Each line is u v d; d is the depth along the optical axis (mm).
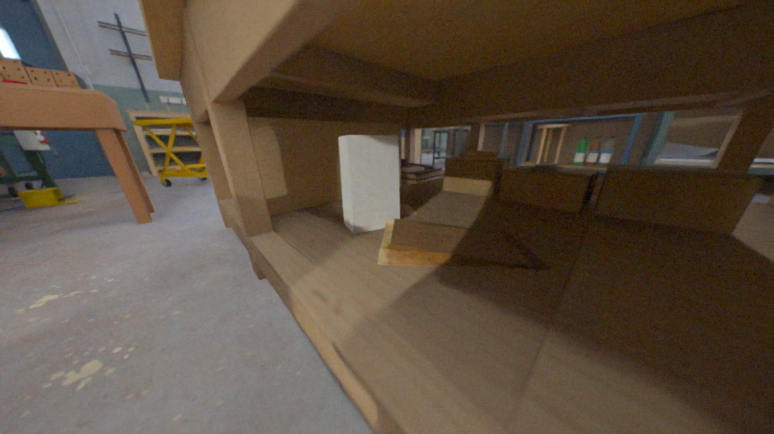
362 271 429
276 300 568
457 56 719
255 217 601
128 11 2785
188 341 454
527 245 518
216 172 986
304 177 831
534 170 828
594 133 2335
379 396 218
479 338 279
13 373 398
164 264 754
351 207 577
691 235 549
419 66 807
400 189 1151
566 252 482
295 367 396
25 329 495
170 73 820
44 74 915
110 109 1014
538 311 320
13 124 840
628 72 600
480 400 213
